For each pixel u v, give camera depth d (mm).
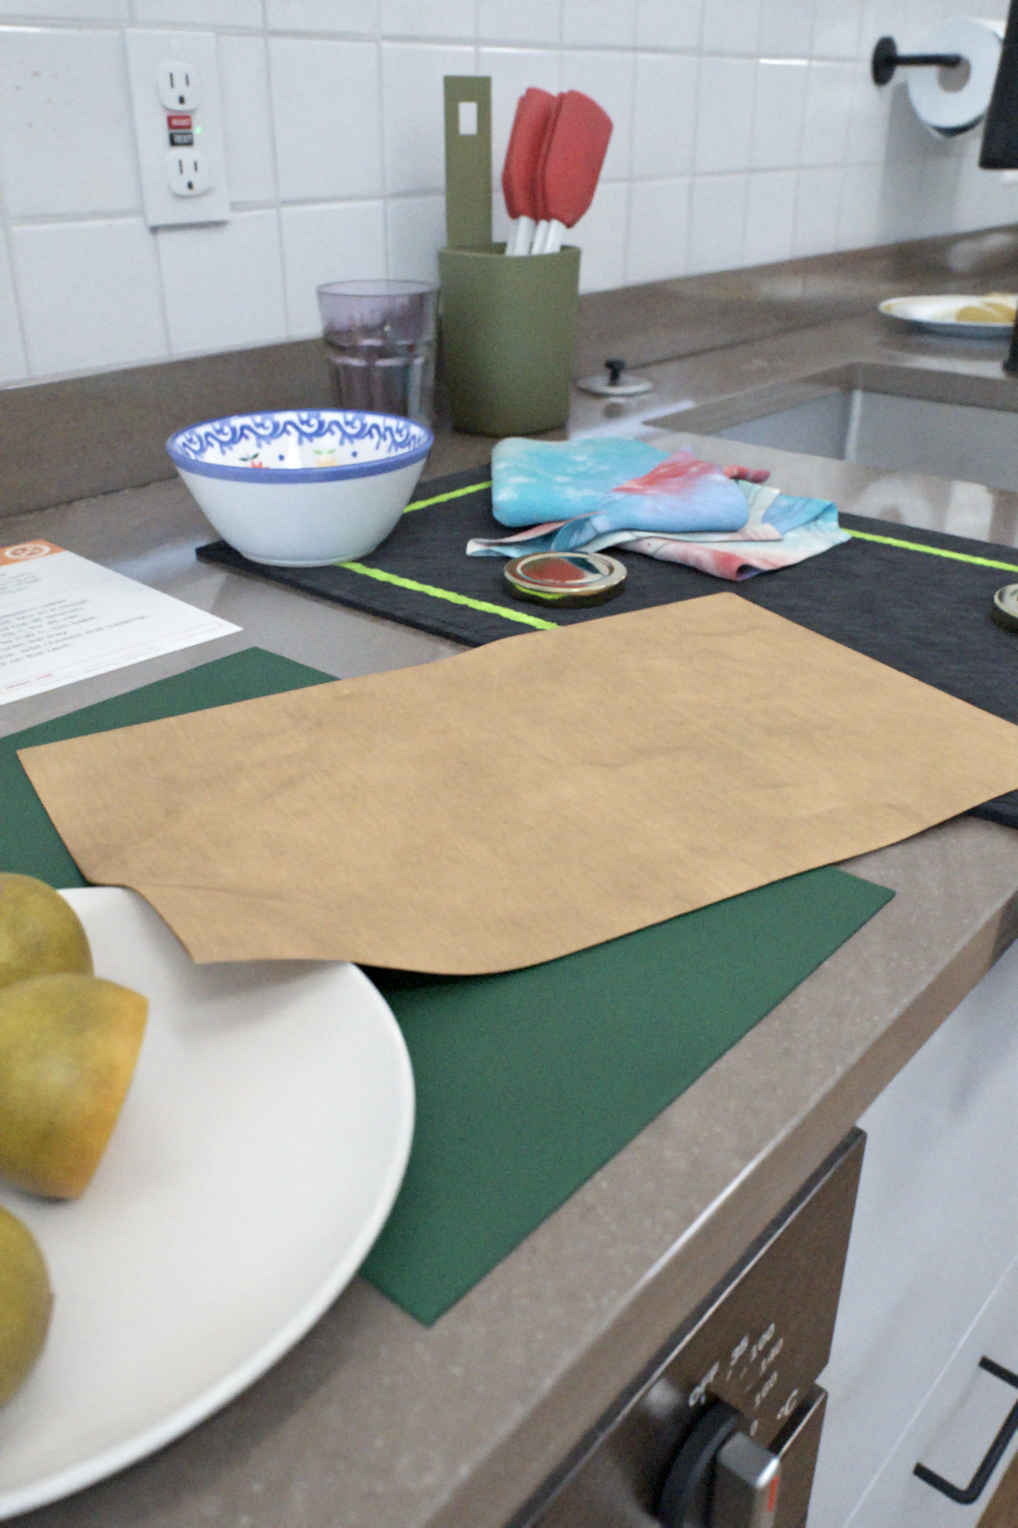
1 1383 232
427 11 977
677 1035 361
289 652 618
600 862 441
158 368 870
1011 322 1484
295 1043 344
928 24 1558
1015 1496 1183
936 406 1291
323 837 456
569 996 377
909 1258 585
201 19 840
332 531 694
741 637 620
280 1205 295
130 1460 230
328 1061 335
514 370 987
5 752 519
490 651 605
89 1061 280
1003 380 1236
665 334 1303
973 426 1273
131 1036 289
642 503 741
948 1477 866
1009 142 1027
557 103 1002
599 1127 329
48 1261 282
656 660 594
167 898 372
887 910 420
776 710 545
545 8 1069
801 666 588
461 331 991
